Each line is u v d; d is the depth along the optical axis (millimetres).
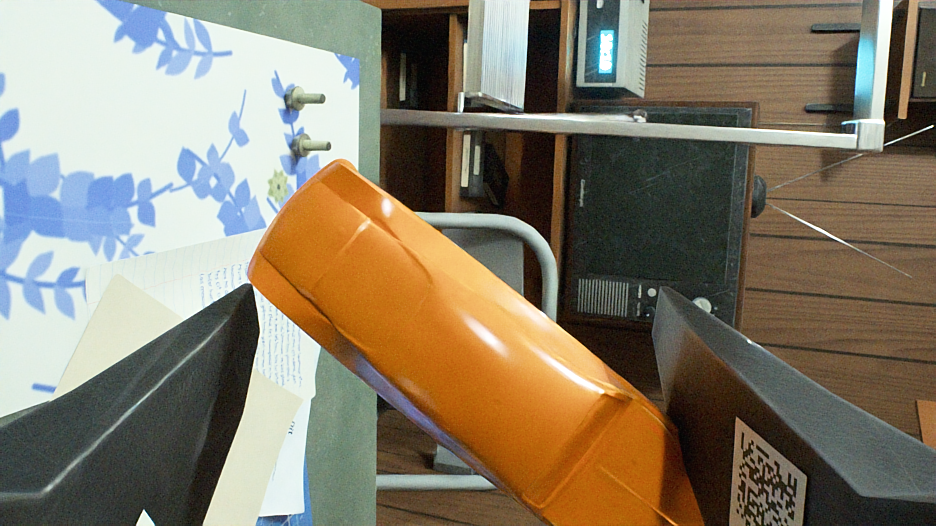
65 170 356
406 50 2051
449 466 1742
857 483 74
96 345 380
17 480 73
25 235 338
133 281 400
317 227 114
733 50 1965
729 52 1969
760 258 2008
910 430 1926
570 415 103
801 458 83
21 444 78
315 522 609
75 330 369
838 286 1946
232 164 473
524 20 1255
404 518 1525
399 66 2064
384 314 107
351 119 610
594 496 114
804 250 1965
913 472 76
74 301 367
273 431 536
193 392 101
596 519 114
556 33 2012
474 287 109
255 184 497
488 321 104
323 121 570
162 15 406
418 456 1837
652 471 114
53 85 345
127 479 86
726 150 1579
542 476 105
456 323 104
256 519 521
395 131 2077
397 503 1589
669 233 1644
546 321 116
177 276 432
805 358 1998
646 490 114
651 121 1627
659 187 1639
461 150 1859
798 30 1903
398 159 2109
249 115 485
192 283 445
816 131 1918
